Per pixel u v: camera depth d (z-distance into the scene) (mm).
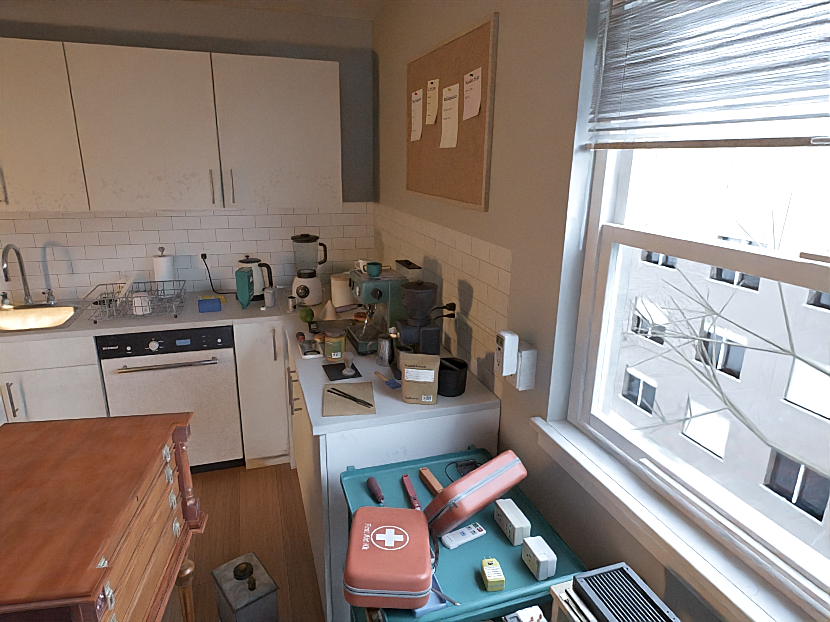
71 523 968
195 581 2127
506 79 1555
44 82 2299
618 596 958
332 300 2801
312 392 1777
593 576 1002
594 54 1217
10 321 2645
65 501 1029
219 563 2222
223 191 2671
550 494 1493
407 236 2619
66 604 803
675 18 982
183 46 2703
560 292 1373
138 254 2906
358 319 2532
